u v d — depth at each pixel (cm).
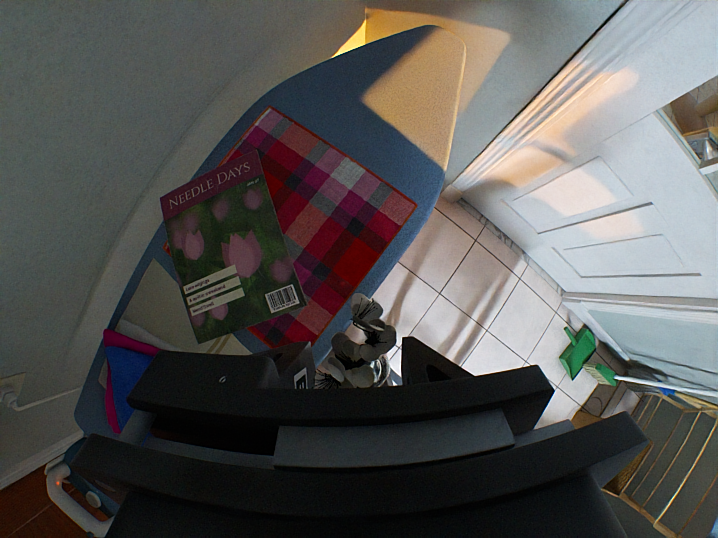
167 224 42.8
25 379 30.8
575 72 38.1
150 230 49.9
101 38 19.0
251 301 42.5
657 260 62.8
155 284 43.1
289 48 49.2
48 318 32.5
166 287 43.2
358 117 45.5
